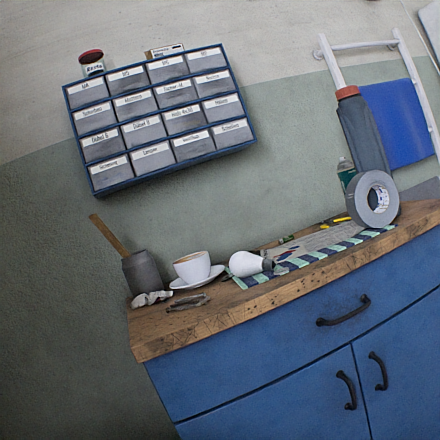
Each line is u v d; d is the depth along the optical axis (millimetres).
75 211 1043
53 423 1004
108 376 1061
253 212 1190
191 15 1134
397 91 1254
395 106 1245
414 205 973
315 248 893
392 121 1247
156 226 1109
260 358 733
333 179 1269
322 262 774
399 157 1255
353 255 757
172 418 683
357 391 802
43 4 994
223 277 924
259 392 733
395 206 860
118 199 1078
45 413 999
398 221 871
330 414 782
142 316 820
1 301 974
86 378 1042
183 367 690
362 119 906
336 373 784
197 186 1142
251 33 1191
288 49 1228
